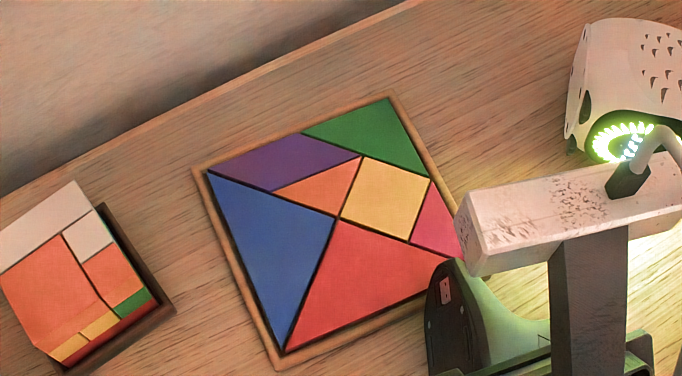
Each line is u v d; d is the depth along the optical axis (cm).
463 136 50.4
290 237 46.6
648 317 45.9
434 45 53.0
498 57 52.7
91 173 49.4
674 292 46.4
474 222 28.1
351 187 48.6
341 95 51.5
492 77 52.1
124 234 46.3
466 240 29.2
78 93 47.9
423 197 47.6
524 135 50.5
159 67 50.3
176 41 48.9
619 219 28.4
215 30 50.1
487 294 41.1
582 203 28.6
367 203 47.4
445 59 52.6
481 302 40.4
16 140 48.3
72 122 50.1
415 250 46.3
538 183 28.8
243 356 45.1
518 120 50.9
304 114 51.0
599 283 29.0
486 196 28.4
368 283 45.5
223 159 48.8
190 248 47.6
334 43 53.0
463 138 50.4
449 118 50.9
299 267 45.9
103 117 51.6
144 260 47.3
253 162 48.4
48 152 51.4
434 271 44.3
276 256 46.1
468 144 50.2
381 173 48.1
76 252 40.2
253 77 52.0
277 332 44.5
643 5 54.7
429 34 53.3
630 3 54.7
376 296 45.3
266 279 45.6
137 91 51.2
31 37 41.3
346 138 49.0
